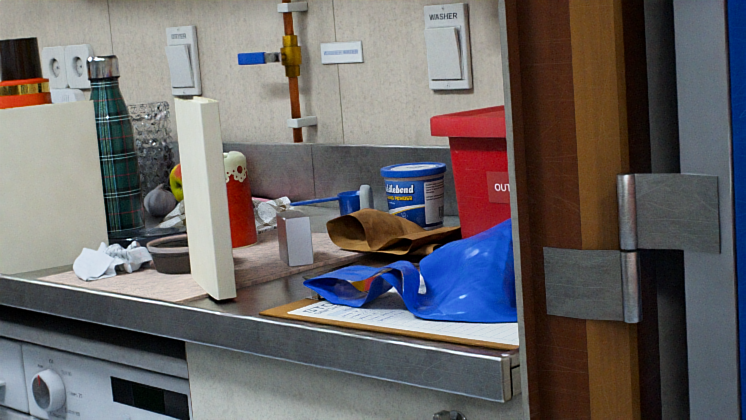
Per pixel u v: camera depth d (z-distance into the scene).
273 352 1.229
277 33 2.076
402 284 1.270
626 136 0.866
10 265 1.646
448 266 1.292
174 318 1.334
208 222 1.367
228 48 2.167
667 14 0.922
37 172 1.653
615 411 0.889
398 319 1.227
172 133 2.314
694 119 0.816
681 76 0.819
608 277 0.867
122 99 1.846
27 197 1.649
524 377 0.911
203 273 1.426
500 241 1.261
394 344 1.112
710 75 0.802
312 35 2.020
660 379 0.913
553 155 0.878
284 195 2.091
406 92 1.900
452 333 1.159
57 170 1.667
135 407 1.503
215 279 1.372
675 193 0.835
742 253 0.814
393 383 1.161
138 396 1.493
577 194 0.870
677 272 0.949
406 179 1.719
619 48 0.855
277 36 2.077
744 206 0.812
